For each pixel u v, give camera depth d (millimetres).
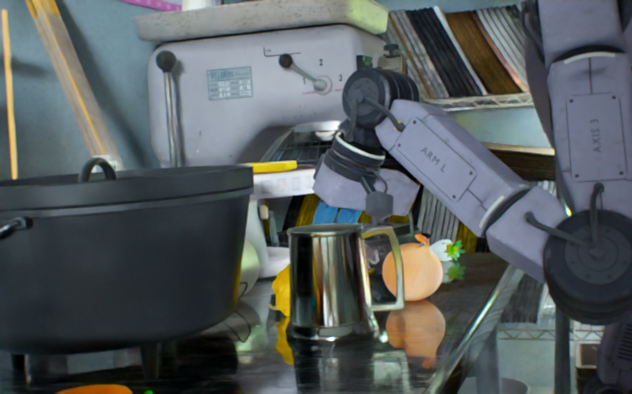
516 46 2032
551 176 2023
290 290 951
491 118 2562
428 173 912
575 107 877
